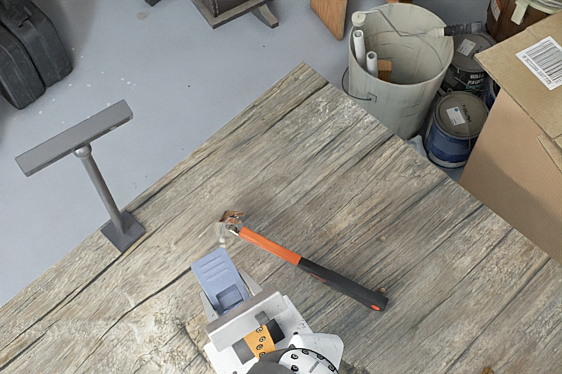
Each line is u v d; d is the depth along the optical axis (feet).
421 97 6.594
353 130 4.579
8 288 6.682
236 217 4.280
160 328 3.955
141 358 3.876
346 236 4.226
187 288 4.066
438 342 3.928
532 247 4.200
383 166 4.454
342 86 7.089
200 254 4.165
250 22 8.223
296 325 2.828
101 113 3.273
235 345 2.774
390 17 6.941
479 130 6.794
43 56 7.304
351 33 6.646
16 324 3.962
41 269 6.773
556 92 5.010
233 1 7.706
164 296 4.043
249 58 7.977
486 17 8.277
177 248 4.182
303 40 8.103
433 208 4.317
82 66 7.906
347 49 8.046
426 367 3.862
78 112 7.618
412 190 4.375
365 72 6.402
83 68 7.893
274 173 4.425
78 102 7.679
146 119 7.583
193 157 4.476
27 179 7.230
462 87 7.389
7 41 6.950
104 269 4.118
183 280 4.089
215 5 7.568
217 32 8.149
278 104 4.671
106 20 8.219
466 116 6.879
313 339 2.571
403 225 4.262
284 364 2.159
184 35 8.125
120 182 7.221
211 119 7.588
